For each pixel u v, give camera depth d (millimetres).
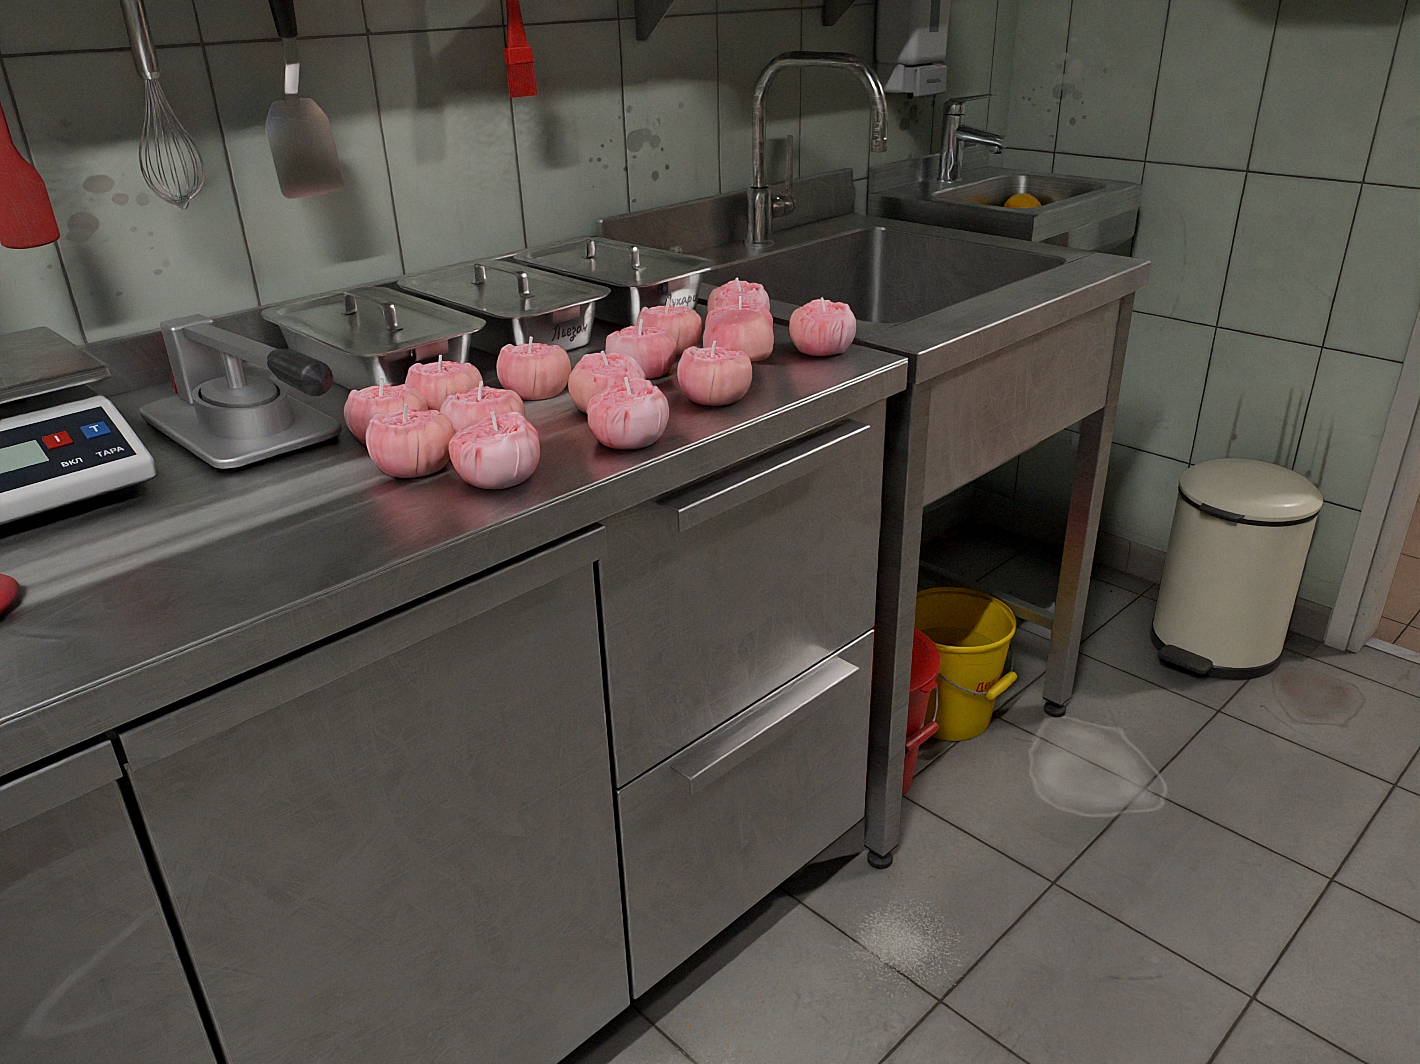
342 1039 1005
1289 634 2256
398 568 857
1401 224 1883
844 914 1617
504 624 985
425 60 1378
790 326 1281
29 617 791
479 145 1469
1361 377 2011
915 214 2021
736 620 1232
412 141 1399
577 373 1108
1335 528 2136
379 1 1313
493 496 956
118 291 1211
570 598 1034
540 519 946
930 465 1409
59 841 756
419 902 1020
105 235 1184
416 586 875
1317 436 2102
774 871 1471
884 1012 1464
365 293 1236
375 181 1381
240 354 1011
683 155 1728
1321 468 2117
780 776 1405
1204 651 2116
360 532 900
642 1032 1445
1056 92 2241
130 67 1151
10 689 710
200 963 870
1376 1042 1406
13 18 1067
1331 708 2031
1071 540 1863
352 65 1315
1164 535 2406
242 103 1240
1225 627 2076
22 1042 784
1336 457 2090
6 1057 779
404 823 976
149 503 960
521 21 1375
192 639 759
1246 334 2133
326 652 836
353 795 925
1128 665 2170
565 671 1061
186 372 1120
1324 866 1679
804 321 1258
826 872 1693
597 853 1186
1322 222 1970
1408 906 1605
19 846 738
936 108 2150
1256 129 1996
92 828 770
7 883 740
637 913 1275
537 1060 1228
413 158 1408
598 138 1602
